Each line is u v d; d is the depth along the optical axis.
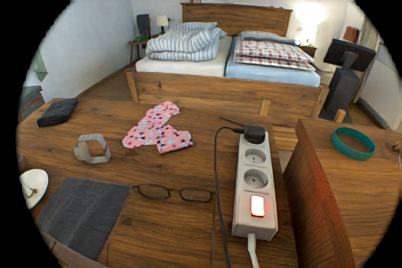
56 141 0.382
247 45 1.642
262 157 0.325
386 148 0.248
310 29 2.653
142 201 0.278
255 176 0.296
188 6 2.843
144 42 2.952
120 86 2.497
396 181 0.193
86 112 0.488
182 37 1.664
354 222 0.155
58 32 1.642
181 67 1.582
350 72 1.864
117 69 2.932
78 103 0.531
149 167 0.335
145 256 0.214
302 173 0.288
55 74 1.760
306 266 0.221
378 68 1.774
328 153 0.235
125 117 0.470
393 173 0.205
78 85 2.146
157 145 0.381
